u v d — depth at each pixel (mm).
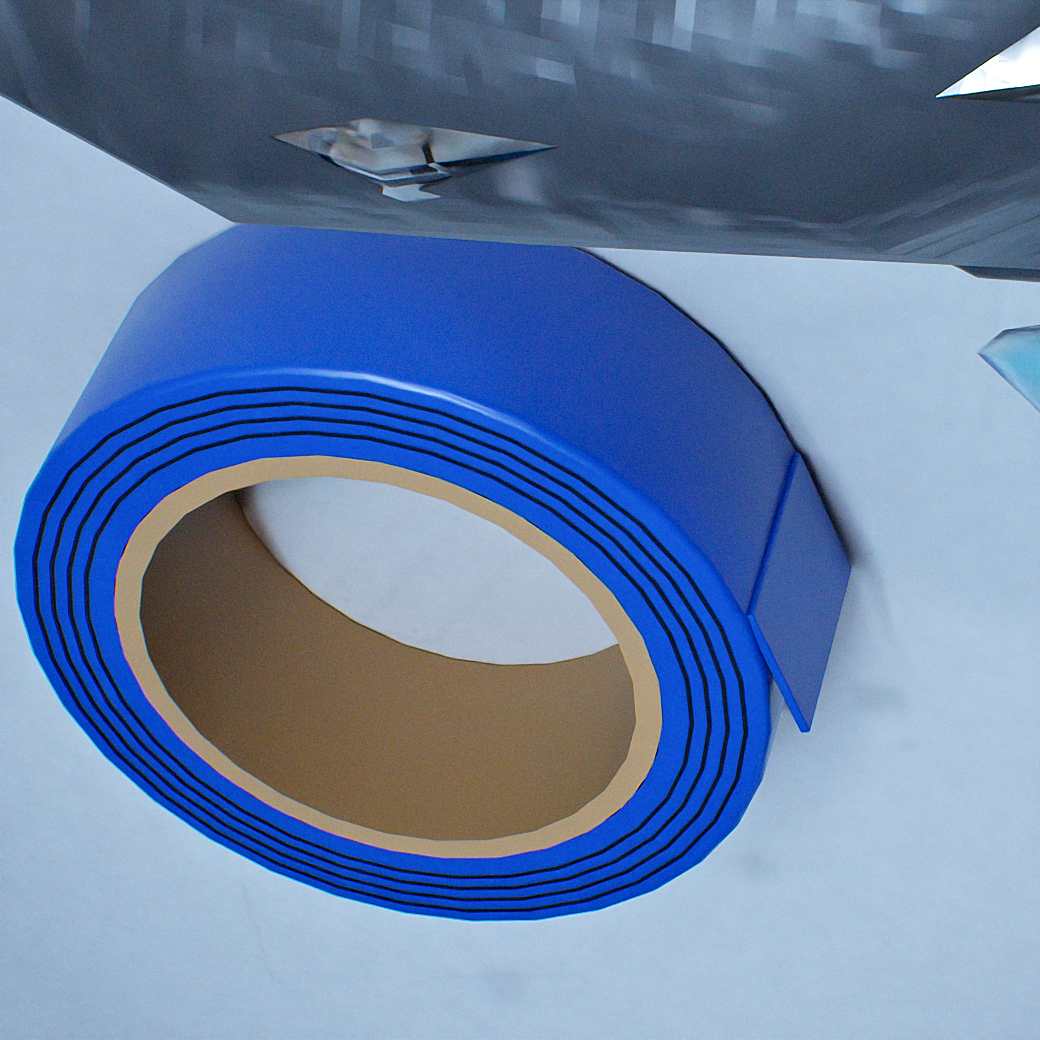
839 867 258
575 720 241
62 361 238
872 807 252
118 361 219
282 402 208
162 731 235
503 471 208
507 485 209
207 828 242
